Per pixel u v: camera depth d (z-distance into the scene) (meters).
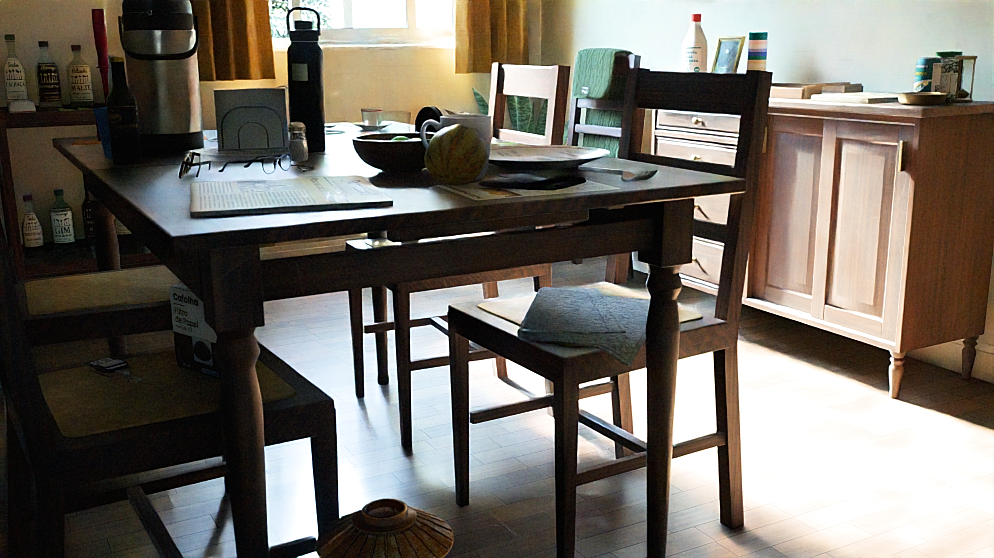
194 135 2.117
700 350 1.873
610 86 3.988
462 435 2.101
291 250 4.408
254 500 1.367
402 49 4.458
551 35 4.713
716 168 1.925
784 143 3.004
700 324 1.882
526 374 2.988
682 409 2.689
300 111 2.011
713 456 2.384
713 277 3.329
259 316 1.308
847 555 1.922
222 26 3.969
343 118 4.411
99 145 2.258
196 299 1.588
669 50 3.961
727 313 1.897
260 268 1.295
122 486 1.768
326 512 1.547
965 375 2.884
